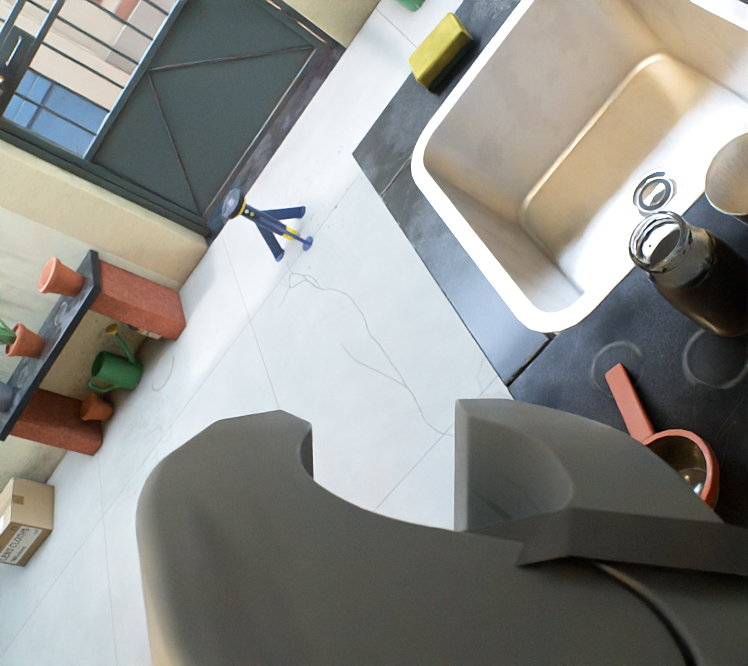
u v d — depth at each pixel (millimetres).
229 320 3156
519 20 967
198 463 118
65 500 3792
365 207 2687
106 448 3632
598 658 71
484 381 1984
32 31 4264
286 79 3305
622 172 1015
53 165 3160
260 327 2947
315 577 84
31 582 3776
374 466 2188
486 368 1994
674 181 948
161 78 3120
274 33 3168
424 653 72
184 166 3384
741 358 605
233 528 95
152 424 3353
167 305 3463
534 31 982
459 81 1017
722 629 74
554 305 846
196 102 3230
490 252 859
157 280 3557
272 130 3474
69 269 3219
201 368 3193
